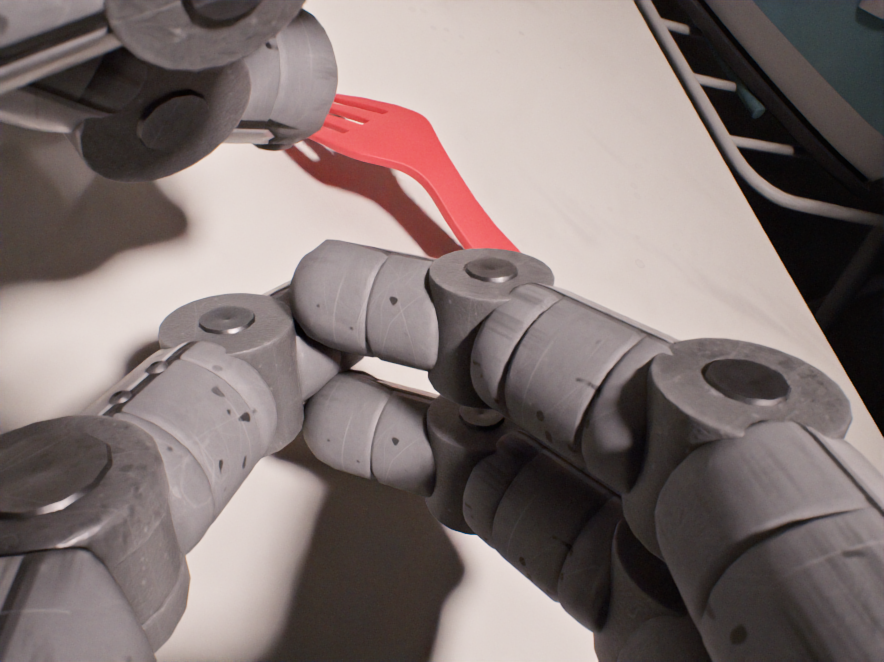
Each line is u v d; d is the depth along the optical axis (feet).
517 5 0.863
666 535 0.189
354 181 0.585
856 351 5.030
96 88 0.180
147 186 0.500
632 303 0.641
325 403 0.332
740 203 0.814
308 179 0.566
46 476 0.206
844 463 0.170
